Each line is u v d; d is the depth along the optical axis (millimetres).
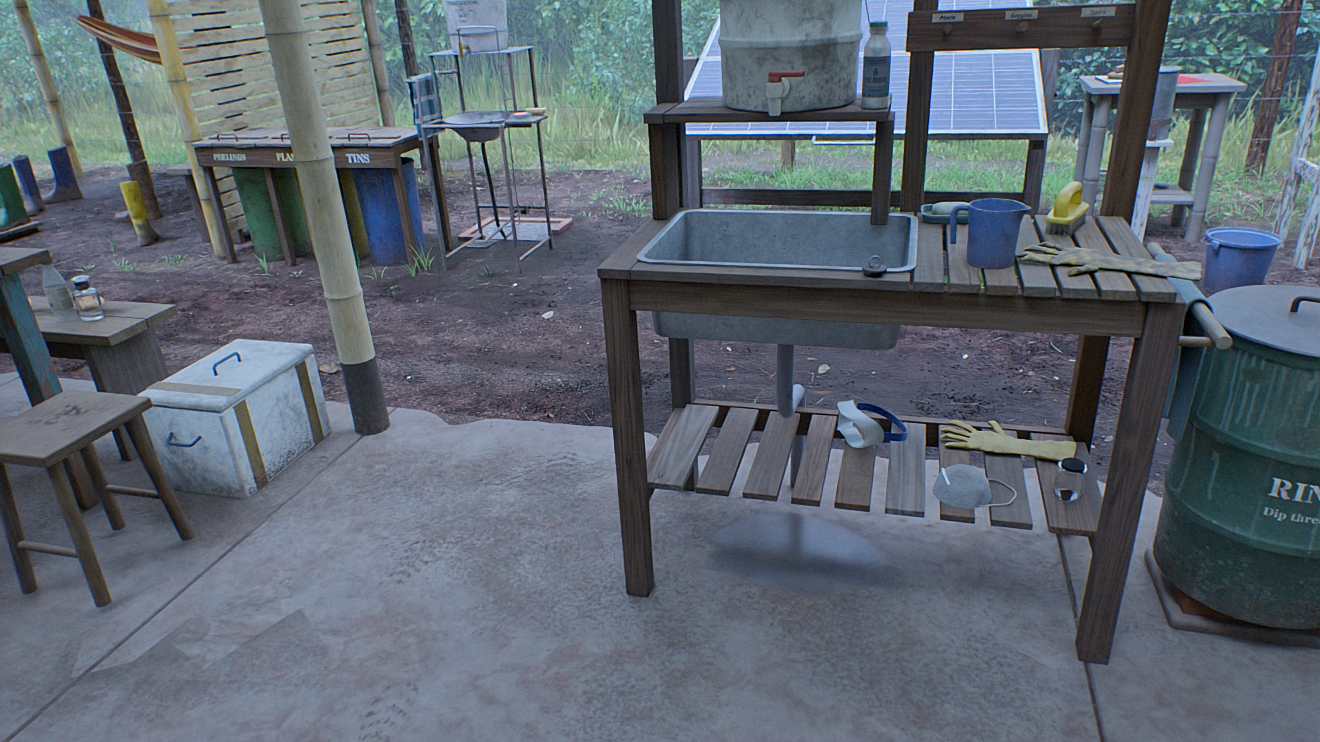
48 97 6821
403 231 4258
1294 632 1766
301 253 4695
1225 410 1638
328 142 2458
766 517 2270
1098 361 1947
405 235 4265
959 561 2065
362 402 2747
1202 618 1816
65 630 2009
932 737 1608
